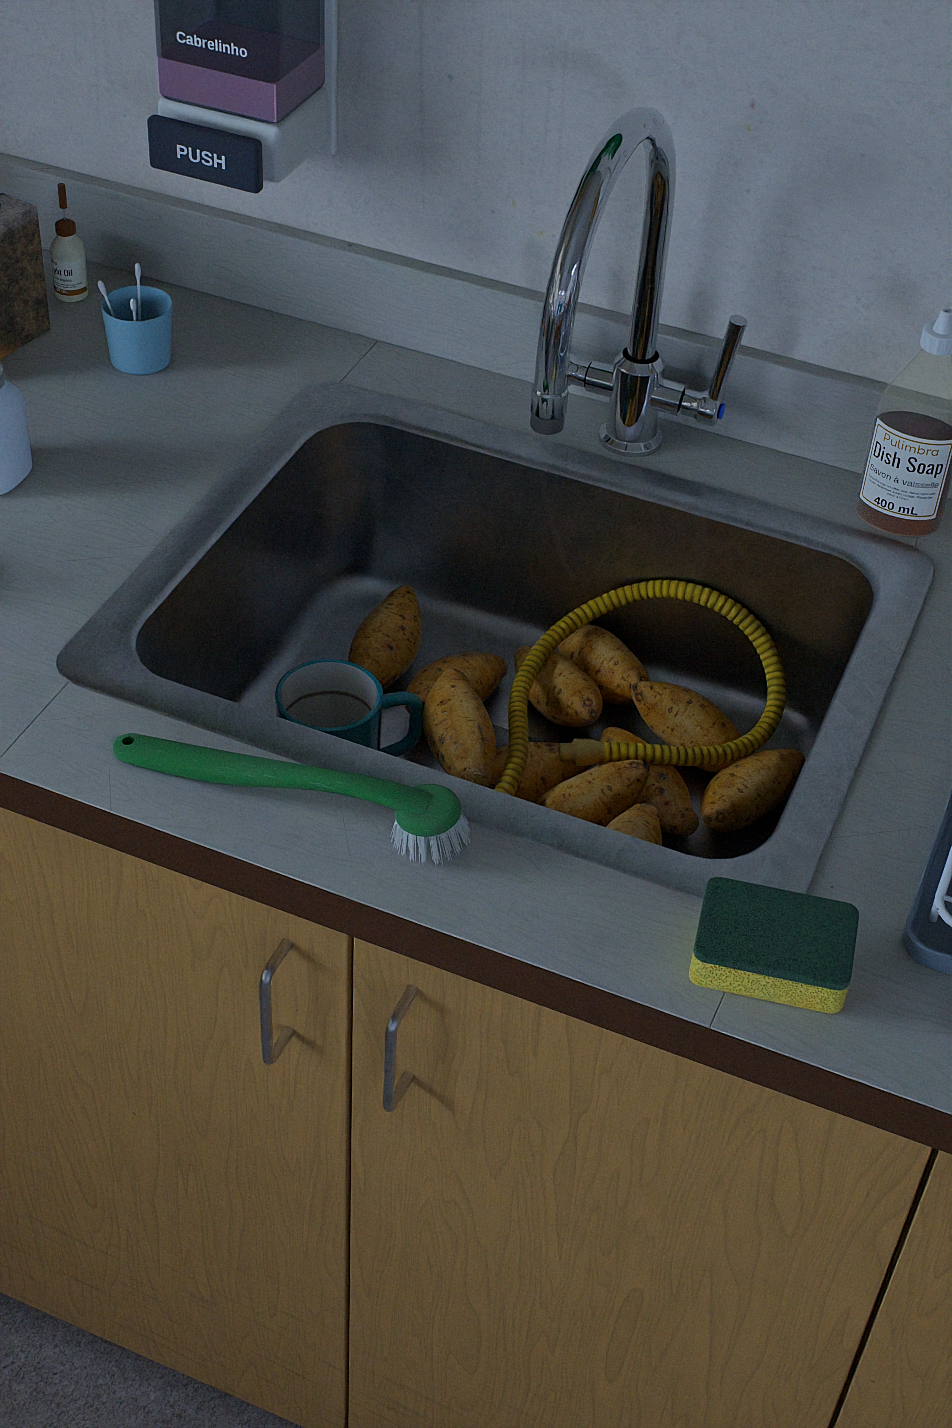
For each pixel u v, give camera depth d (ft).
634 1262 4.528
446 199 5.212
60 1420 6.138
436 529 5.370
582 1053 4.107
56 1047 4.984
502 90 4.941
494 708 5.215
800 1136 3.987
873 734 4.391
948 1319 4.177
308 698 4.910
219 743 4.256
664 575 5.152
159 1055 4.803
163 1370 6.287
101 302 5.266
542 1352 4.960
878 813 4.201
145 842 4.091
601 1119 4.227
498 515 5.256
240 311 5.611
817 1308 4.348
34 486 4.925
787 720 5.199
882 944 3.919
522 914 3.929
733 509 4.992
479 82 4.953
